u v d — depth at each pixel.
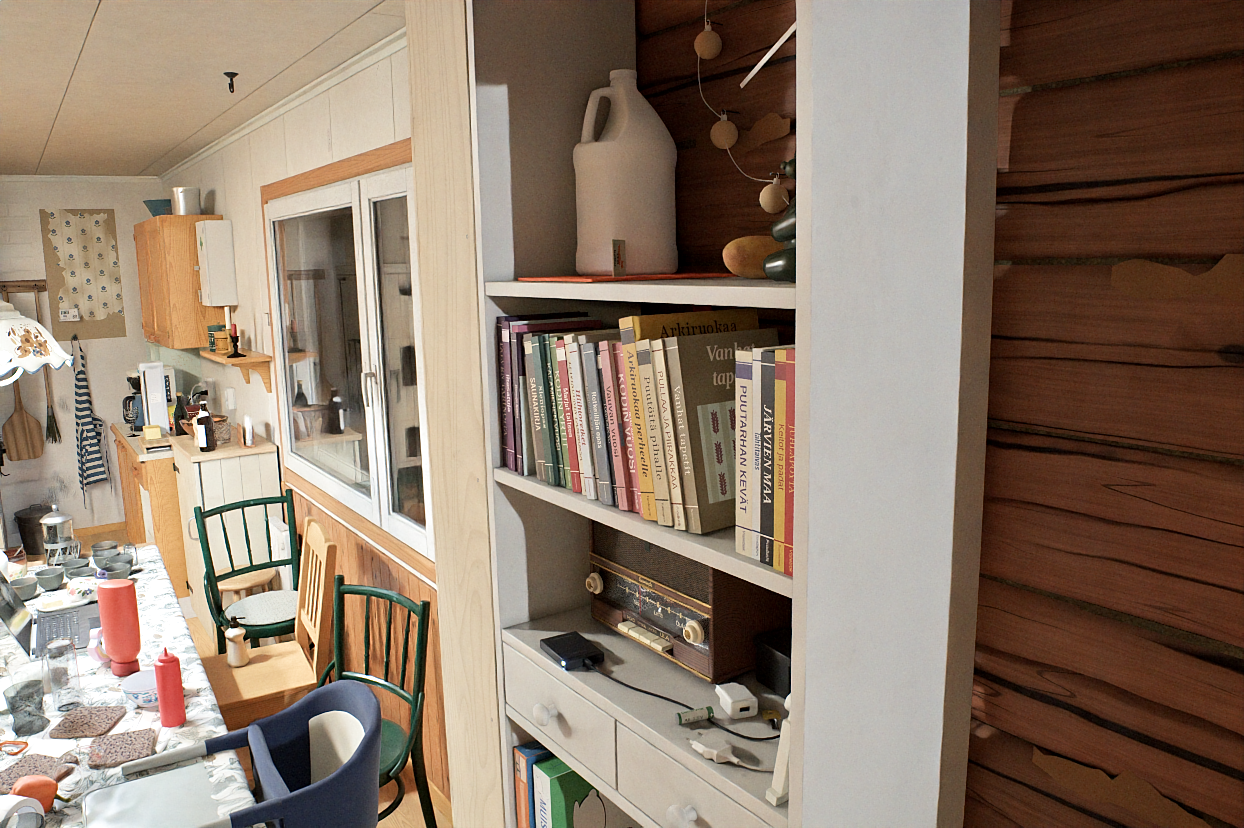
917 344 0.915
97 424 6.101
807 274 0.817
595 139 1.426
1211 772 0.857
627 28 1.435
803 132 0.801
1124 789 0.933
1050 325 0.953
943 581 0.995
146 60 2.724
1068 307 0.933
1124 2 0.847
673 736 1.096
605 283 1.107
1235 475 0.820
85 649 2.465
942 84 0.891
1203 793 0.865
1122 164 0.868
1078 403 0.934
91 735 2.000
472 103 1.310
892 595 0.943
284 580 4.002
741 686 1.167
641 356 1.065
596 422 1.159
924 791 1.029
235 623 3.027
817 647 0.882
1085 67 0.892
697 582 1.223
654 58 1.443
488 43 1.301
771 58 1.235
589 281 1.165
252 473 4.142
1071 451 0.952
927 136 0.886
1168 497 0.870
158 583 2.997
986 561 1.048
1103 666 0.941
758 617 1.247
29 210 5.710
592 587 1.400
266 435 4.397
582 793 1.434
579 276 1.329
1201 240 0.820
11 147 4.417
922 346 0.921
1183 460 0.864
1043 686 1.003
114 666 2.310
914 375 0.919
